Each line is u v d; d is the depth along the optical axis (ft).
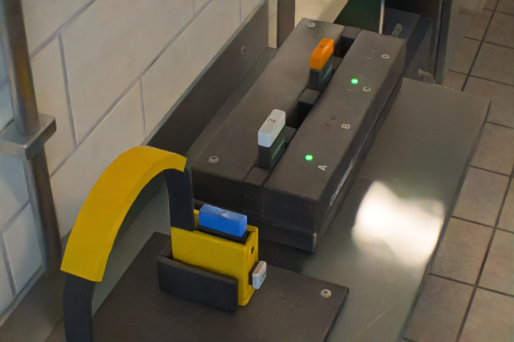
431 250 2.565
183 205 2.252
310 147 2.607
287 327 2.326
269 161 2.528
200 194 2.595
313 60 2.763
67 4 2.074
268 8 3.263
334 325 2.363
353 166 2.741
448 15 7.580
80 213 1.868
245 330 2.320
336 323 2.368
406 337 6.480
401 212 2.684
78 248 1.845
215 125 3.004
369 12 5.567
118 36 2.341
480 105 3.082
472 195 7.620
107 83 2.351
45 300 2.279
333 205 2.618
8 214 2.064
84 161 2.341
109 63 2.334
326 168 2.538
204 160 2.567
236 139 2.637
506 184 7.721
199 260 2.338
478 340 6.438
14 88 1.863
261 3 3.204
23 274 2.189
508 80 8.901
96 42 2.244
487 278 6.899
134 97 2.514
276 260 2.543
